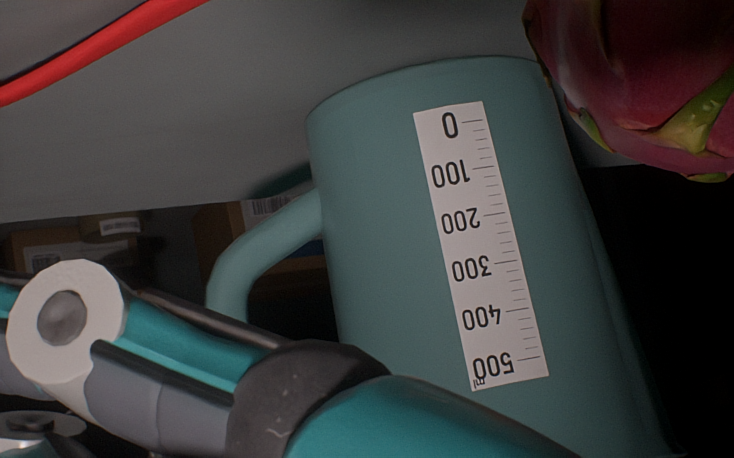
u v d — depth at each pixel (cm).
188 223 226.1
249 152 58.7
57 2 42.1
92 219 199.5
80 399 14.1
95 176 57.7
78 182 57.9
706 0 36.2
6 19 42.4
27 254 211.4
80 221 201.0
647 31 37.1
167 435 13.4
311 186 64.9
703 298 217.9
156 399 13.4
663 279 273.8
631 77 38.0
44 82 44.5
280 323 246.1
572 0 38.1
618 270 270.9
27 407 228.3
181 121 53.8
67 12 42.9
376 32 49.4
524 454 11.8
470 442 11.9
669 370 215.6
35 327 14.1
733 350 216.0
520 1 49.2
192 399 13.2
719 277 218.3
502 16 50.2
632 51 37.6
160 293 14.4
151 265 241.0
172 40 46.5
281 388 12.9
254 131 56.5
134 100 50.8
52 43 44.8
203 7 44.6
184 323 13.8
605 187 222.5
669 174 222.3
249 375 13.1
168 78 49.5
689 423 214.6
